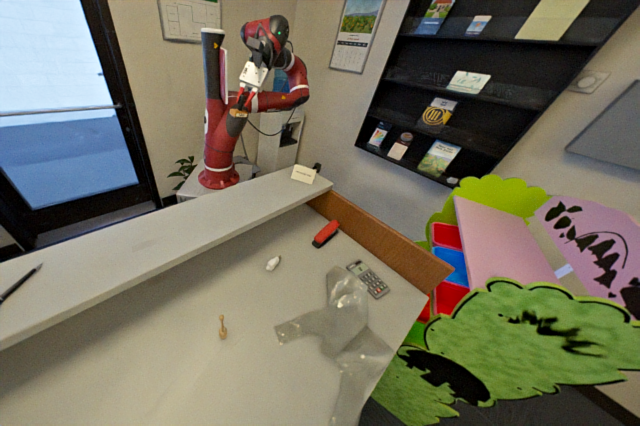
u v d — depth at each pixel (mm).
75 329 512
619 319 427
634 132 814
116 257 496
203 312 570
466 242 755
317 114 2075
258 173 2556
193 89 1736
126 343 499
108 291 437
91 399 420
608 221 615
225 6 1565
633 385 1049
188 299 594
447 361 720
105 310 552
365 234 789
